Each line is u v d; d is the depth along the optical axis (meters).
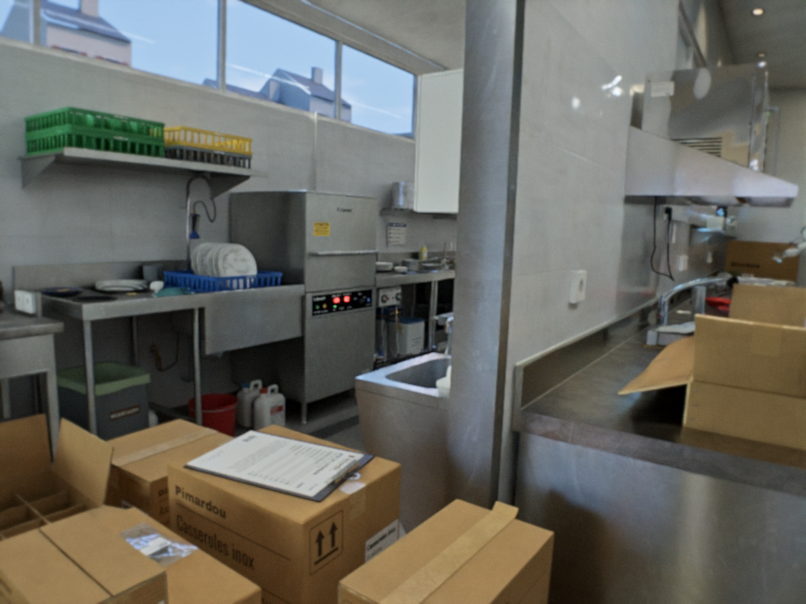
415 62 5.476
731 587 1.021
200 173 3.319
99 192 3.072
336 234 3.639
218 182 3.615
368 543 1.087
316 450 1.205
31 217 2.789
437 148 1.206
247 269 3.304
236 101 3.777
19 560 0.722
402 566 0.901
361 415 1.459
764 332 0.985
